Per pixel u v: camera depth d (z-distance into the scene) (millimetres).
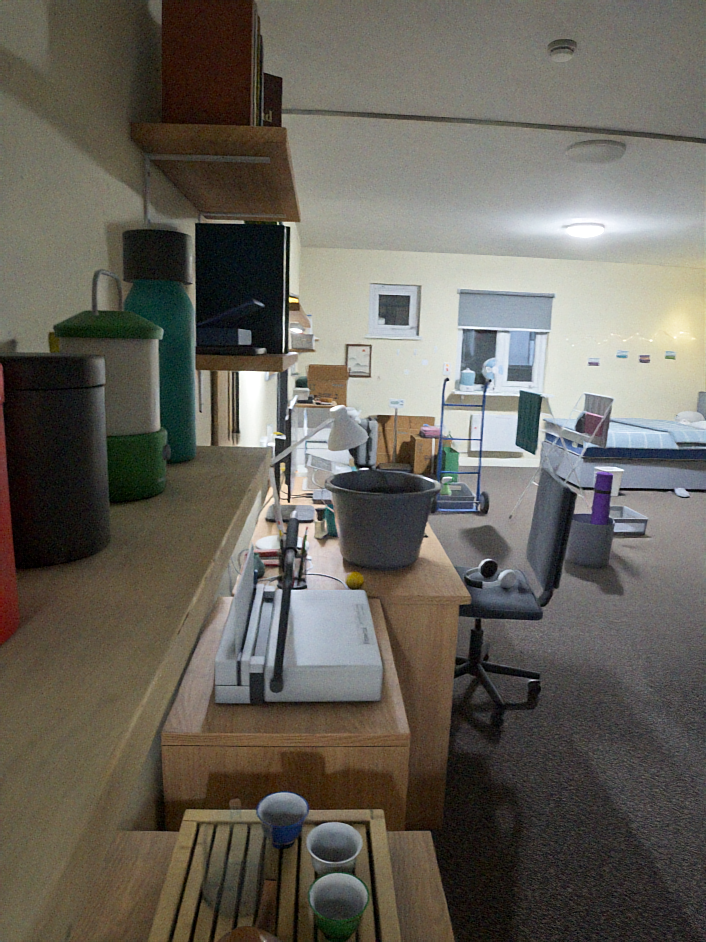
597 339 7459
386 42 2196
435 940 692
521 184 4066
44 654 237
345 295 7216
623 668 2797
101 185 756
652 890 1595
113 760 179
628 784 2020
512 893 1589
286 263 1224
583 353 7483
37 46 564
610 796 1963
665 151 3232
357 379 7409
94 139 724
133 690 215
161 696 232
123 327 442
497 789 1992
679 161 3384
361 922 651
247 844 800
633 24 1972
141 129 855
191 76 880
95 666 230
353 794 1075
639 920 1503
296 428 2480
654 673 2755
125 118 833
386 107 2826
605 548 4098
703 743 2242
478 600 2339
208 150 908
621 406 7633
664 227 5166
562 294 7335
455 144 3316
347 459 3400
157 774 1089
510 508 5640
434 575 1813
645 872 1656
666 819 1858
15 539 320
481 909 1539
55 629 258
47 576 316
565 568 4105
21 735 187
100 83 733
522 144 3263
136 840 824
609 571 4068
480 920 1507
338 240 6564
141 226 932
